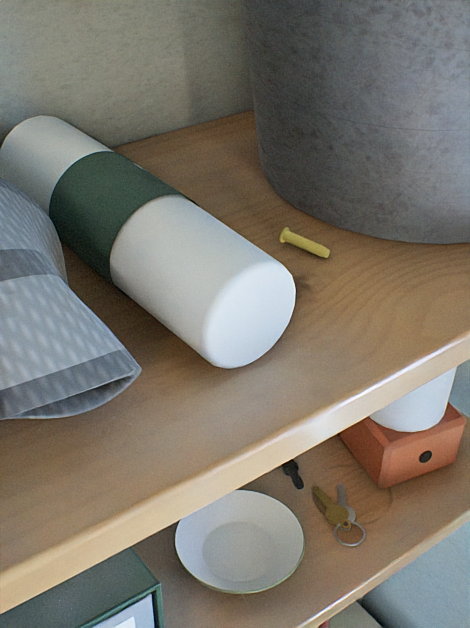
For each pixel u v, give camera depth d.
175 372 0.360
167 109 0.561
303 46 0.402
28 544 0.283
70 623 0.481
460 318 0.396
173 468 0.314
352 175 0.432
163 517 0.309
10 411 0.290
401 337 0.383
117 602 0.495
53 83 0.498
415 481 0.760
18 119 0.496
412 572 1.073
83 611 0.489
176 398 0.346
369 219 0.446
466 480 0.762
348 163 0.428
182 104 0.566
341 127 0.417
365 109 0.403
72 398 0.333
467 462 0.781
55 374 0.300
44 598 0.495
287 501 0.739
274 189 0.493
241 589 0.635
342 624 1.144
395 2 0.359
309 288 0.414
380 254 0.442
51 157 0.420
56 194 0.405
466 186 0.422
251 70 0.470
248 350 0.355
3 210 0.325
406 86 0.386
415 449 0.733
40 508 0.296
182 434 0.329
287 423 0.335
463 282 0.422
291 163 0.459
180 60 0.547
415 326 0.390
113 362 0.317
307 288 0.414
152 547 0.694
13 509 0.295
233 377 0.358
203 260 0.340
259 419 0.337
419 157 0.411
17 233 0.320
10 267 0.303
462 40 0.365
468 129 0.397
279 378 0.358
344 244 0.450
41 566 0.280
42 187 0.417
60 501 0.299
